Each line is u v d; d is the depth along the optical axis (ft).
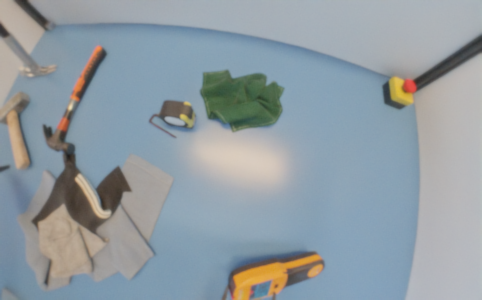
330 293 1.078
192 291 1.061
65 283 0.961
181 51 1.516
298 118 1.397
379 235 1.190
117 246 1.022
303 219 1.215
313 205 1.241
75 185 1.143
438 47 1.025
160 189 1.220
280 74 1.489
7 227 1.039
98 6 1.377
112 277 1.044
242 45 1.551
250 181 1.268
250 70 1.486
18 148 1.125
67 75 1.436
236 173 1.278
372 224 1.212
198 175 1.264
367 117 1.432
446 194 1.015
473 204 0.785
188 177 1.258
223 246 1.153
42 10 1.372
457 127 1.008
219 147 1.318
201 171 1.272
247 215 1.211
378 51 1.327
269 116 1.303
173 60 1.489
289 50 1.561
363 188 1.280
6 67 1.274
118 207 1.136
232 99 1.350
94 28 1.593
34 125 1.295
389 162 1.340
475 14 0.665
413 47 1.137
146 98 1.393
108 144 1.288
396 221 1.219
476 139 0.842
